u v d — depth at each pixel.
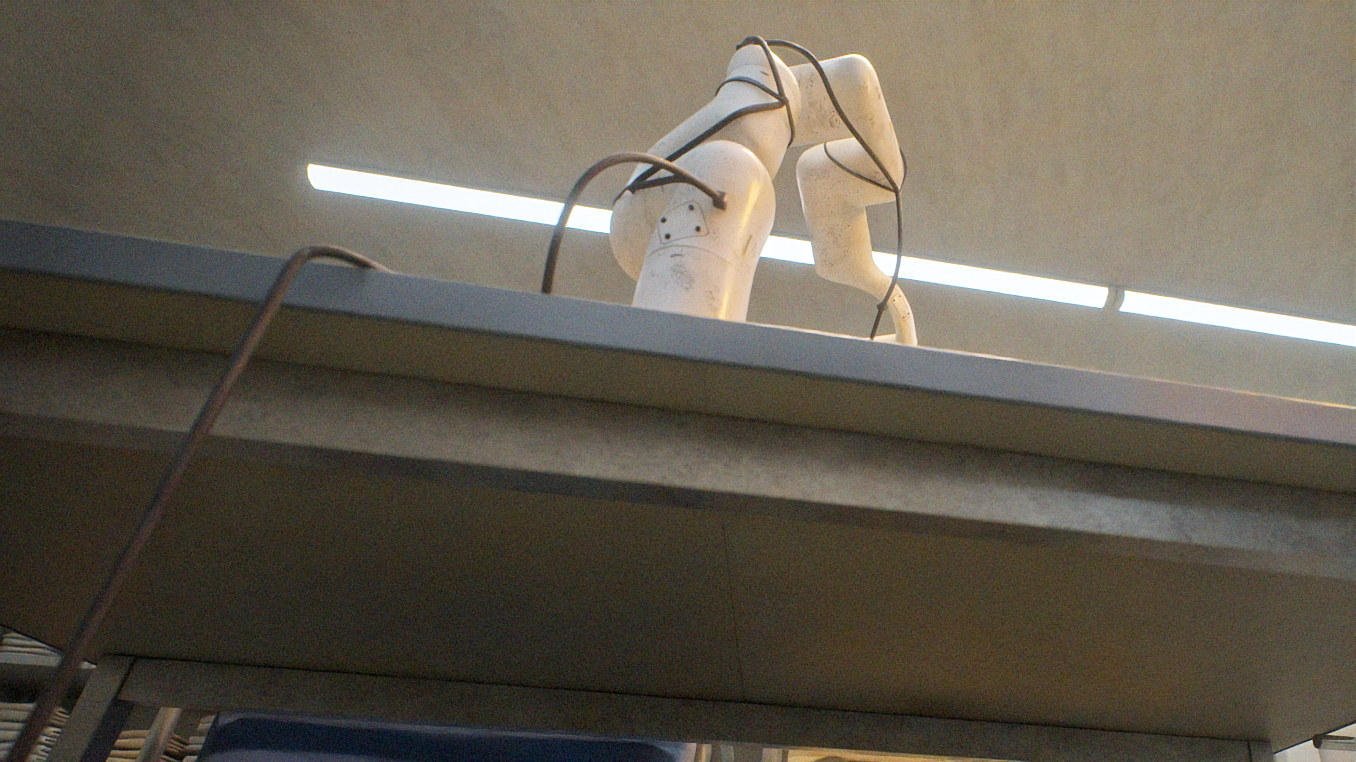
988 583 0.762
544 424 0.506
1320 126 2.042
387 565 0.769
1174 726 1.211
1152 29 1.842
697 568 0.752
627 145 2.154
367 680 1.090
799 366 0.489
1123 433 0.537
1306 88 1.955
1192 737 1.258
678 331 0.486
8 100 2.092
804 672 1.029
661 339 0.481
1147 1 1.788
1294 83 1.945
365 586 0.817
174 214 2.411
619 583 0.790
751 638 0.920
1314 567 0.577
